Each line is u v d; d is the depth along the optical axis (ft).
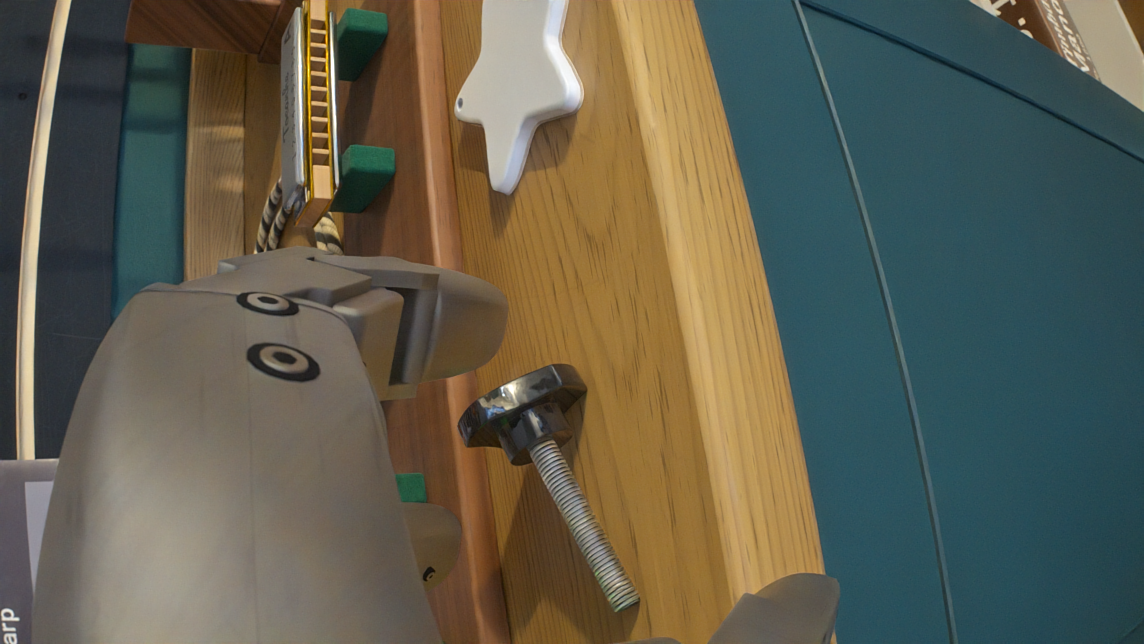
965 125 1.159
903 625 0.760
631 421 0.745
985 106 1.228
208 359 0.278
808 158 0.906
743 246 0.743
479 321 0.607
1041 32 2.388
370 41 1.184
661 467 0.708
